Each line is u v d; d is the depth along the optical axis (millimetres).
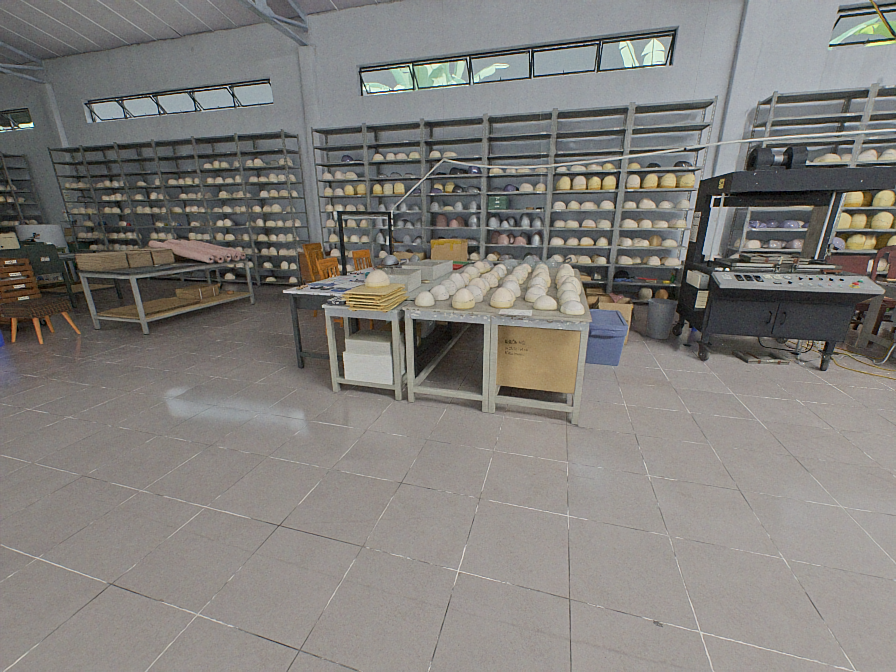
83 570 1518
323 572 1506
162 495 1927
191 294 5468
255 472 2098
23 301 4252
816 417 2646
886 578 1472
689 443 2350
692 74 5388
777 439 2389
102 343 4267
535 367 2738
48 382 3258
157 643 1257
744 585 1446
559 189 5851
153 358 3805
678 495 1913
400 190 6512
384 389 3102
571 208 5843
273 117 7310
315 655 1221
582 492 1936
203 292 5604
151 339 4401
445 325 4298
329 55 6688
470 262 7065
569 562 1546
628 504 1854
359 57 6560
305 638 1270
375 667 1188
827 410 2740
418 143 6469
